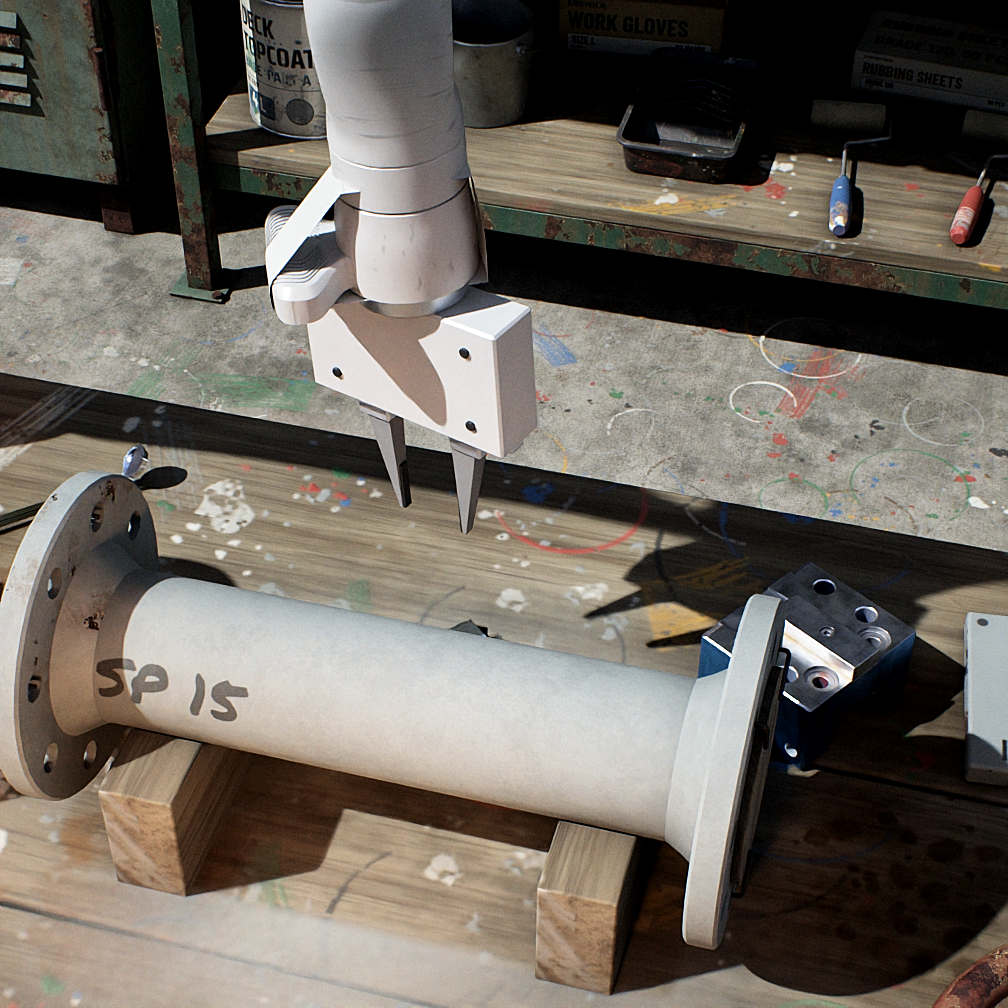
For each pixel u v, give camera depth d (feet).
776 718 3.600
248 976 3.574
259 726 3.508
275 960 3.599
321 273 3.326
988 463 8.443
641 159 8.650
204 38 10.019
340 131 3.186
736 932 3.642
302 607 3.563
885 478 8.377
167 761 3.592
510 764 3.400
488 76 8.803
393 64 3.037
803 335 9.100
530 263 9.526
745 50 9.491
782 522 4.452
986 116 8.812
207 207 9.072
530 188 8.642
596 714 3.371
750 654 3.225
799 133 8.950
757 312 9.230
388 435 3.750
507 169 8.751
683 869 3.747
